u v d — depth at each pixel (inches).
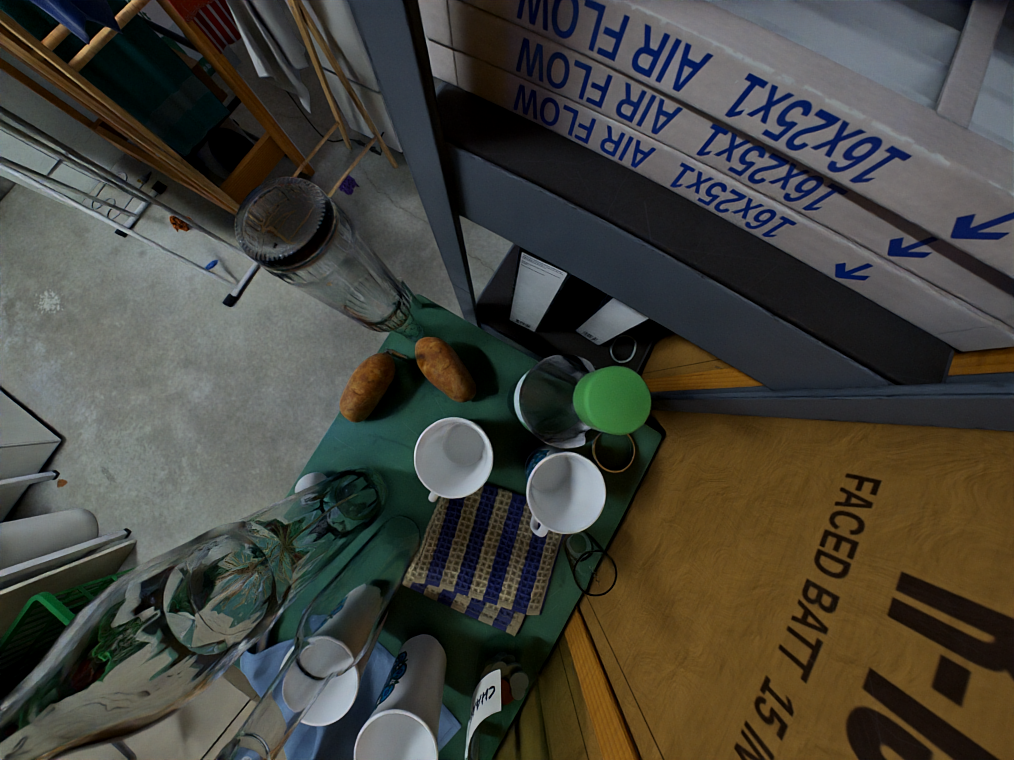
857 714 4.36
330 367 43.21
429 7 4.73
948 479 4.80
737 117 3.94
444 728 11.09
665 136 4.75
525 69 4.92
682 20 3.46
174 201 47.69
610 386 3.59
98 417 42.02
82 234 46.82
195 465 40.99
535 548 11.86
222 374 43.05
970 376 4.83
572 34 4.11
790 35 3.57
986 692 3.51
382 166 48.51
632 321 13.86
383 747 8.73
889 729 4.02
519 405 6.40
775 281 5.29
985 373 4.68
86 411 42.16
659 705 7.18
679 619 8.01
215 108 29.29
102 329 44.18
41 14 18.40
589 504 9.56
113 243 46.52
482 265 45.64
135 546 39.22
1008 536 3.96
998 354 4.93
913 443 5.48
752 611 6.51
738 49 3.39
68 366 43.25
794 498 6.99
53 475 40.06
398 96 4.92
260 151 41.46
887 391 5.08
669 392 14.34
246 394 42.59
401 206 47.29
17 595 28.69
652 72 4.00
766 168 4.36
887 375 5.05
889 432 5.94
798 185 4.33
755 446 8.84
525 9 4.12
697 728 6.16
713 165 4.76
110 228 46.96
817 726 4.65
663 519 10.81
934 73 3.56
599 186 5.59
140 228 46.93
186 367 43.22
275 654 11.28
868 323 5.17
